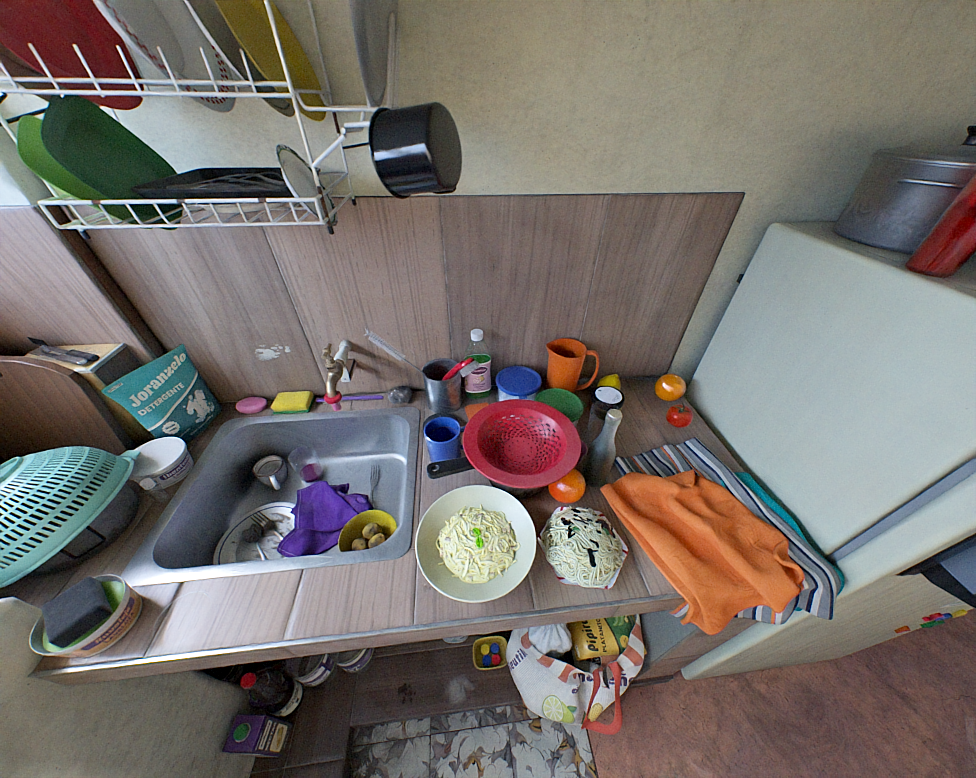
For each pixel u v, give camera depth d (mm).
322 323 854
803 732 1120
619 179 727
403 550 660
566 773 1046
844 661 1264
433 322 885
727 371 894
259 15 474
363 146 643
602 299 896
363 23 354
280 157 487
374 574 629
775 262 742
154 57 409
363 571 633
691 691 1195
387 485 957
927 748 1095
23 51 393
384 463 1014
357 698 1118
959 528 492
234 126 605
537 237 775
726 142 705
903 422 544
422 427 895
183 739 784
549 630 928
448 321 889
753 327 807
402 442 999
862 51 634
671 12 571
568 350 967
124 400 729
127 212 531
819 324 660
